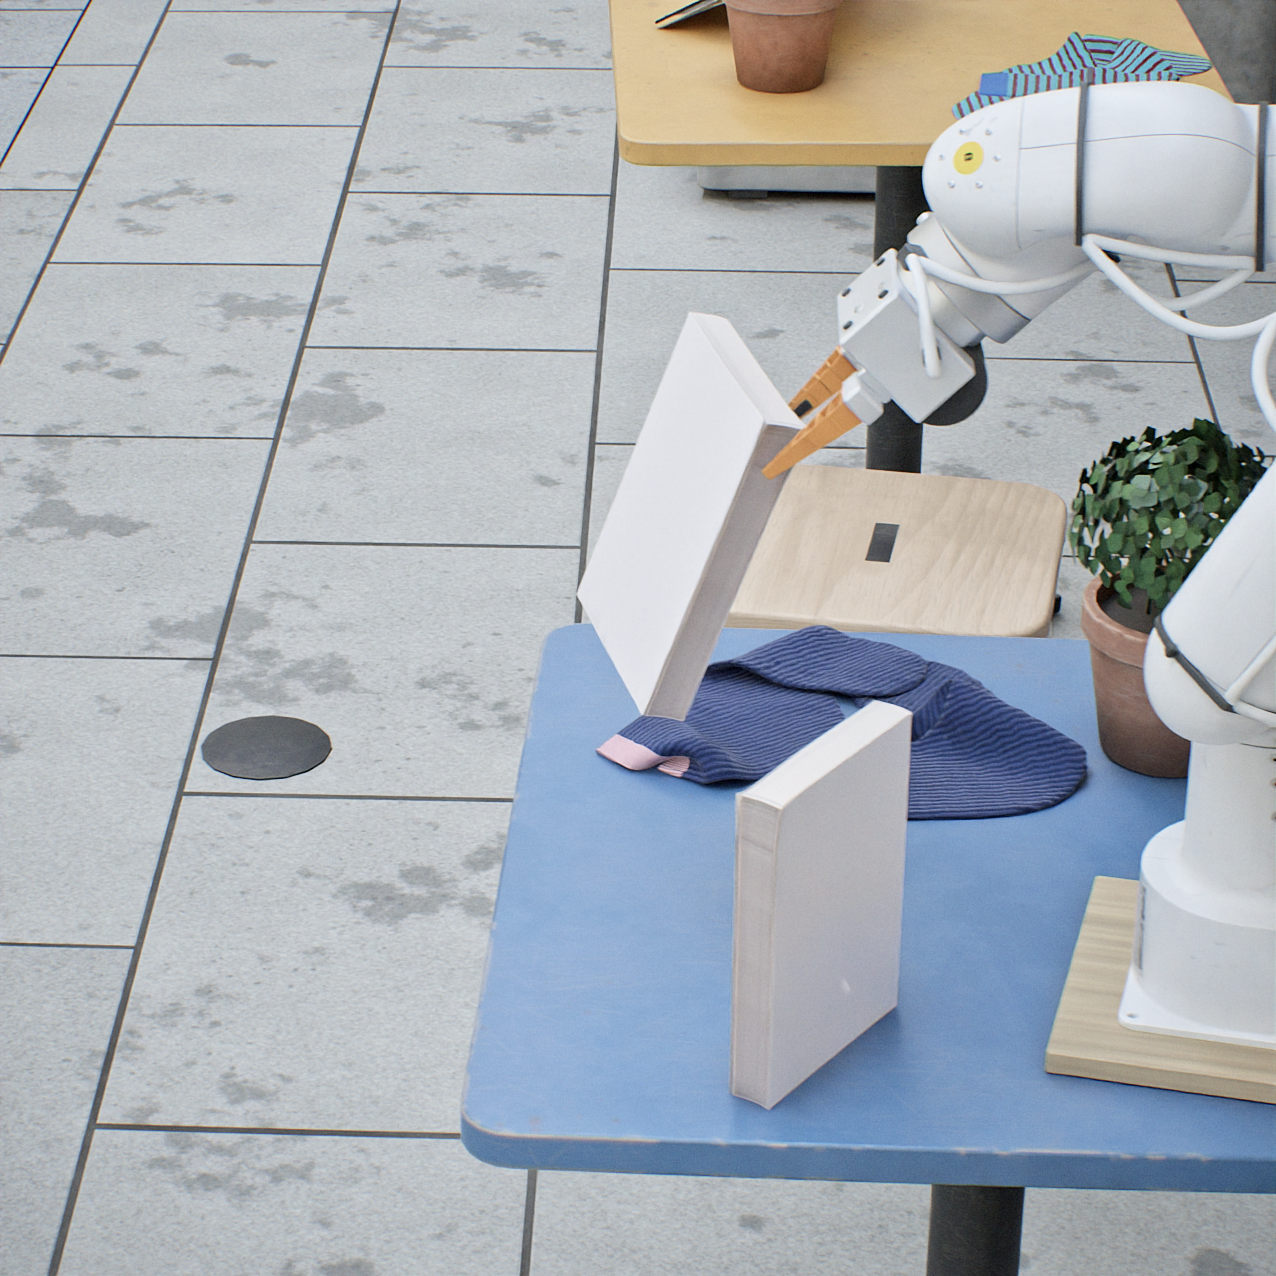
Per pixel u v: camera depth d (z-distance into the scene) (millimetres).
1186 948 1934
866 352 1854
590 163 5416
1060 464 4448
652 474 1999
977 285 1828
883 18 3642
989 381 4680
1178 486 2148
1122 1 3711
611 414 4572
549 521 4287
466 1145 1914
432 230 5156
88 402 4596
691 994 2013
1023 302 1849
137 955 3416
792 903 1868
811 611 3091
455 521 4285
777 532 3231
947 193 1801
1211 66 3520
